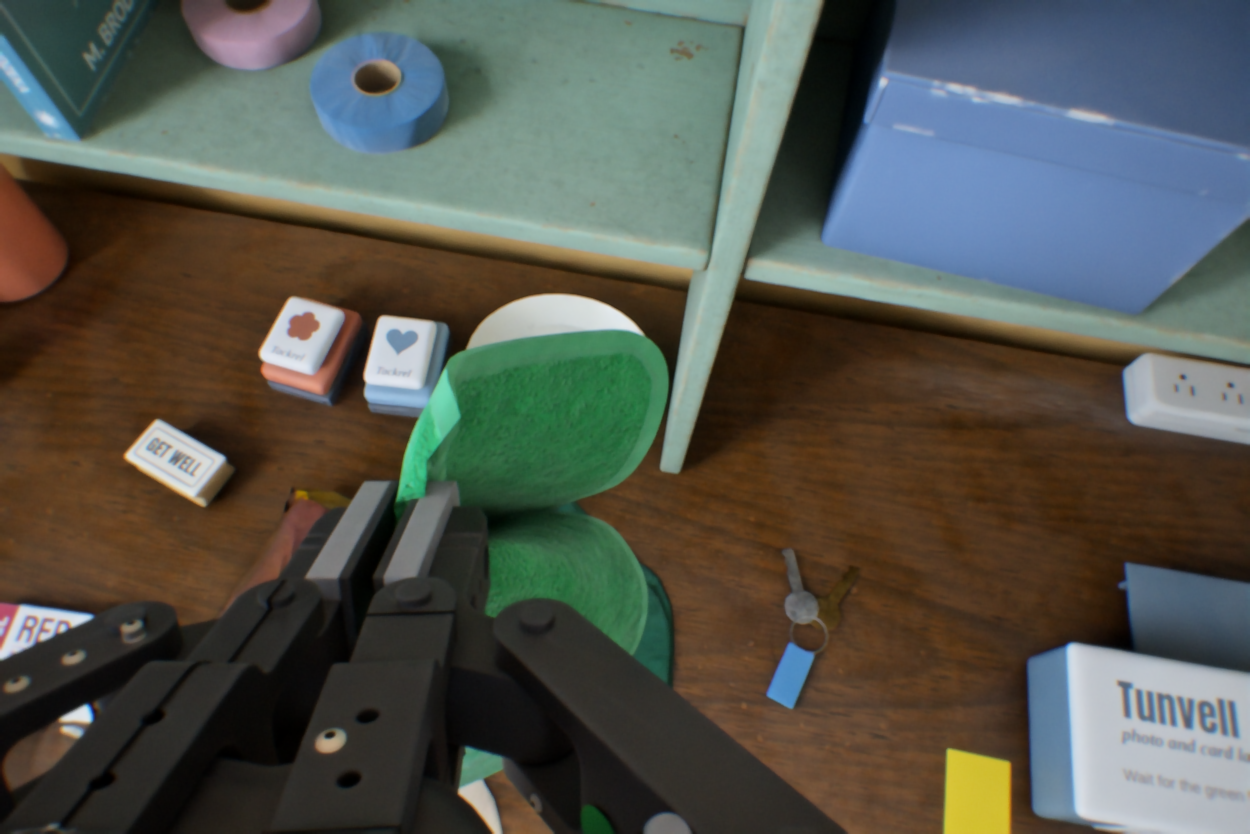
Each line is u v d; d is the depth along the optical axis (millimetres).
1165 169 318
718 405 678
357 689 96
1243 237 424
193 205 786
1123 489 665
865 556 631
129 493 624
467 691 116
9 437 637
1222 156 307
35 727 102
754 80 305
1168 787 509
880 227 387
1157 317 401
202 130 420
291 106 429
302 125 424
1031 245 375
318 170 413
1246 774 515
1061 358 712
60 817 79
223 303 695
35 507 616
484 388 172
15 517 612
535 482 212
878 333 714
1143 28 325
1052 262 381
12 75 377
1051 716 553
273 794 89
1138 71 315
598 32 461
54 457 633
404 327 635
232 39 422
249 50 426
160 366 668
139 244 715
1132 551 643
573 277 722
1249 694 535
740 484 651
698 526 635
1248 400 668
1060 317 402
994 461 669
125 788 82
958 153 339
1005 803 563
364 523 144
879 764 571
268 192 418
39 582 594
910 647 605
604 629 239
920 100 316
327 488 633
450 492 156
